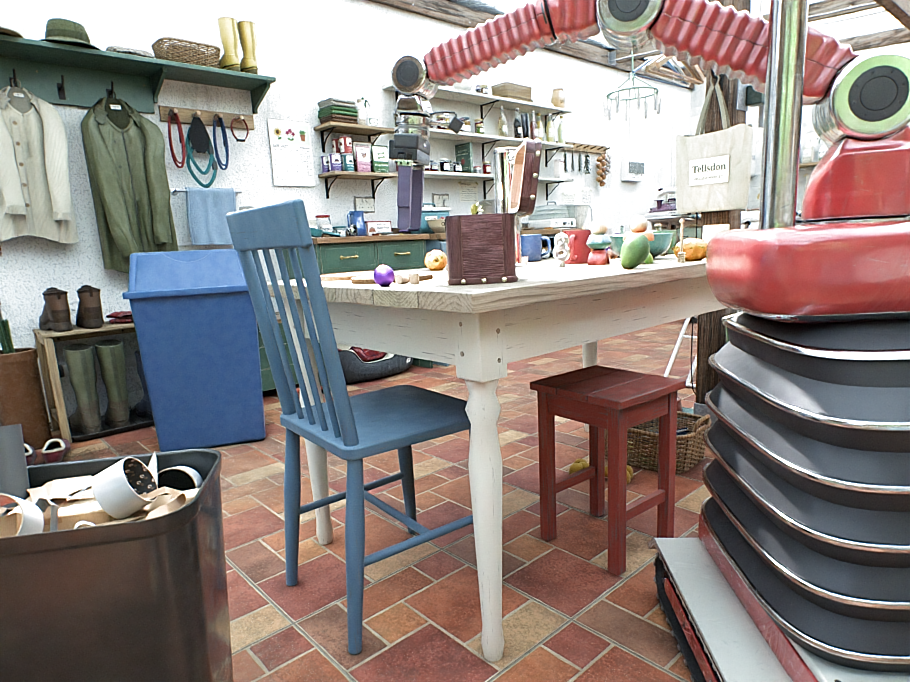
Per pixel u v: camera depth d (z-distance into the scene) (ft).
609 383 5.020
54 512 2.783
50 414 9.660
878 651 2.618
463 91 14.043
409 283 4.077
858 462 2.536
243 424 8.545
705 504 4.108
